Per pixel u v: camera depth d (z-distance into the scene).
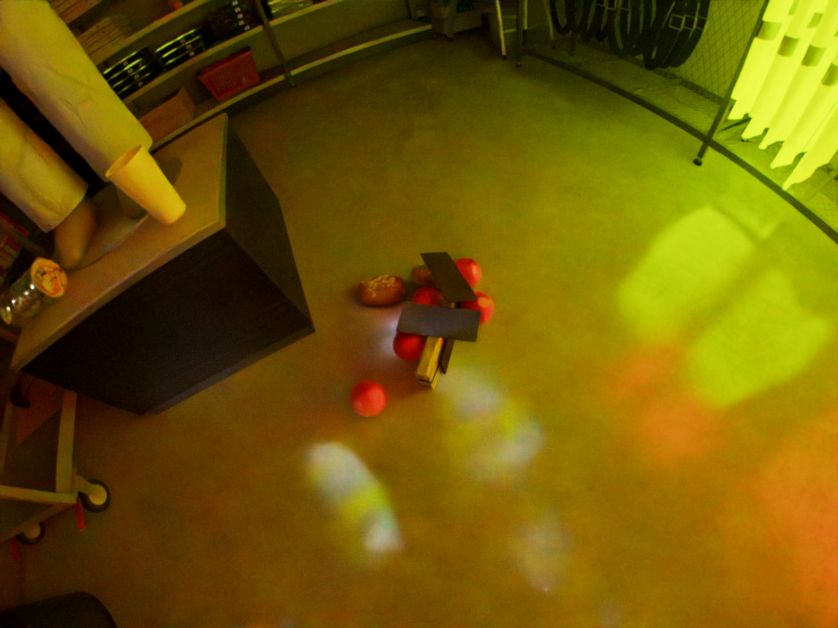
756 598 0.346
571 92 1.290
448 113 1.303
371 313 0.817
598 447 0.568
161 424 0.744
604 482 0.532
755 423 0.509
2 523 0.477
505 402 0.649
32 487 0.529
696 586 0.392
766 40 0.452
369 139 1.283
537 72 1.454
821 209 0.742
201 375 0.713
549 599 0.444
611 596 0.423
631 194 0.893
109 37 1.135
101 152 0.440
